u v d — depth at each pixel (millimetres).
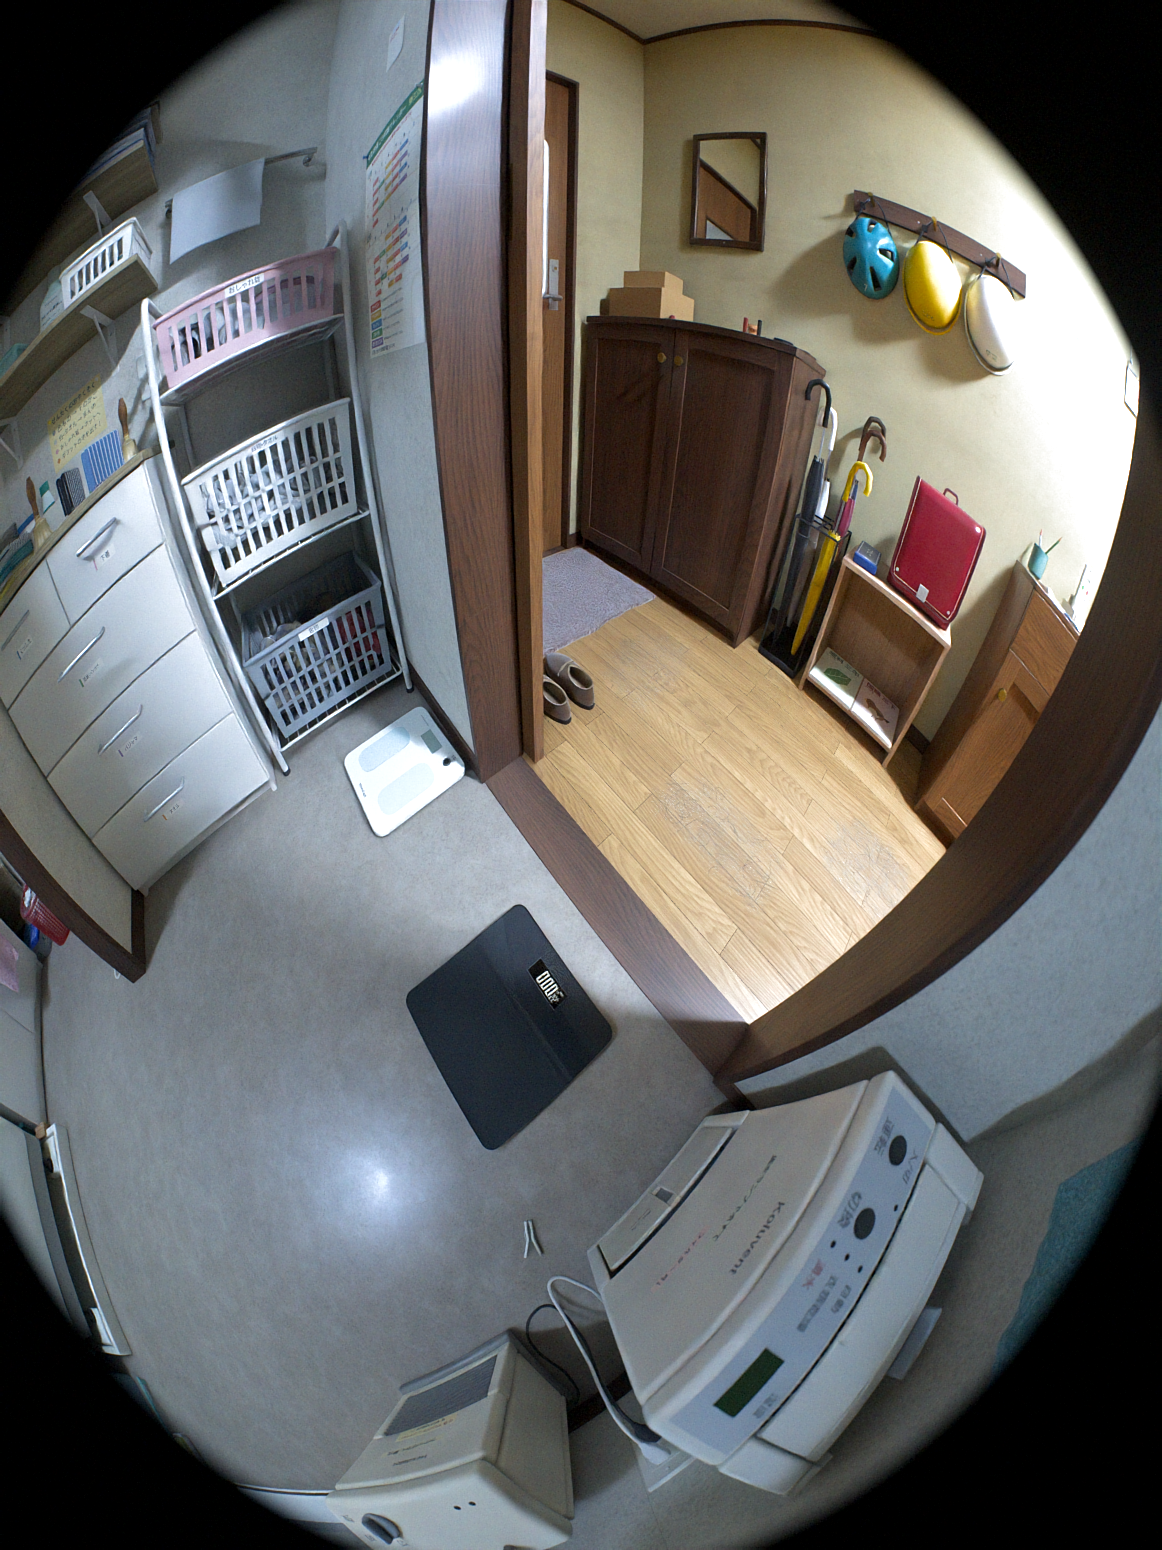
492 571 702
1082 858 71
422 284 364
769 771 1036
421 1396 194
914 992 214
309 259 391
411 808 920
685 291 1059
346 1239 395
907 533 731
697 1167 406
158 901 711
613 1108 585
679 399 1066
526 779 1007
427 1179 494
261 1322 211
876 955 312
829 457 960
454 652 812
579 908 813
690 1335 131
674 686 1233
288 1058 580
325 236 502
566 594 1530
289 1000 650
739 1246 191
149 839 666
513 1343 304
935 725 1010
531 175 271
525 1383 224
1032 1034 102
